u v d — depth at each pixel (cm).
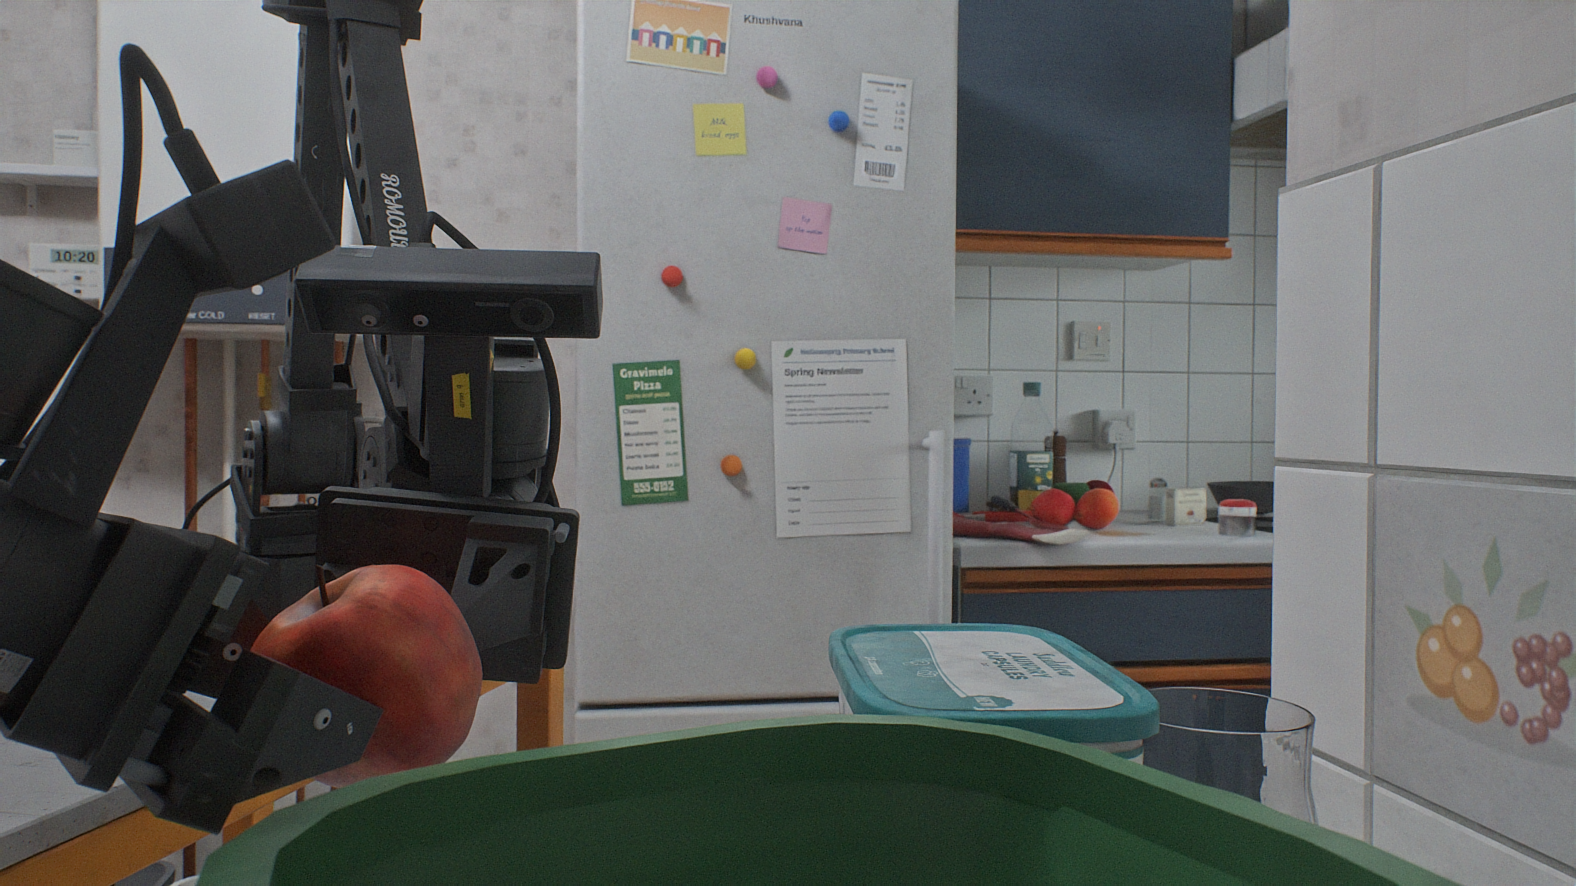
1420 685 57.8
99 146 202.5
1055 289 261.7
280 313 207.0
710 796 33.7
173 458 232.9
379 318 51.7
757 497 183.5
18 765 63.6
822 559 185.4
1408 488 58.7
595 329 52.9
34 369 32.8
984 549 197.6
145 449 232.1
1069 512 221.0
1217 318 268.2
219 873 23.7
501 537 48.5
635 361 180.0
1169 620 206.0
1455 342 55.6
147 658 32.4
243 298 206.0
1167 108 231.8
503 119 242.1
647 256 180.0
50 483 34.2
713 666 182.8
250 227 32.1
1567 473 49.3
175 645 32.5
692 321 181.3
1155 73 231.3
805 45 183.5
